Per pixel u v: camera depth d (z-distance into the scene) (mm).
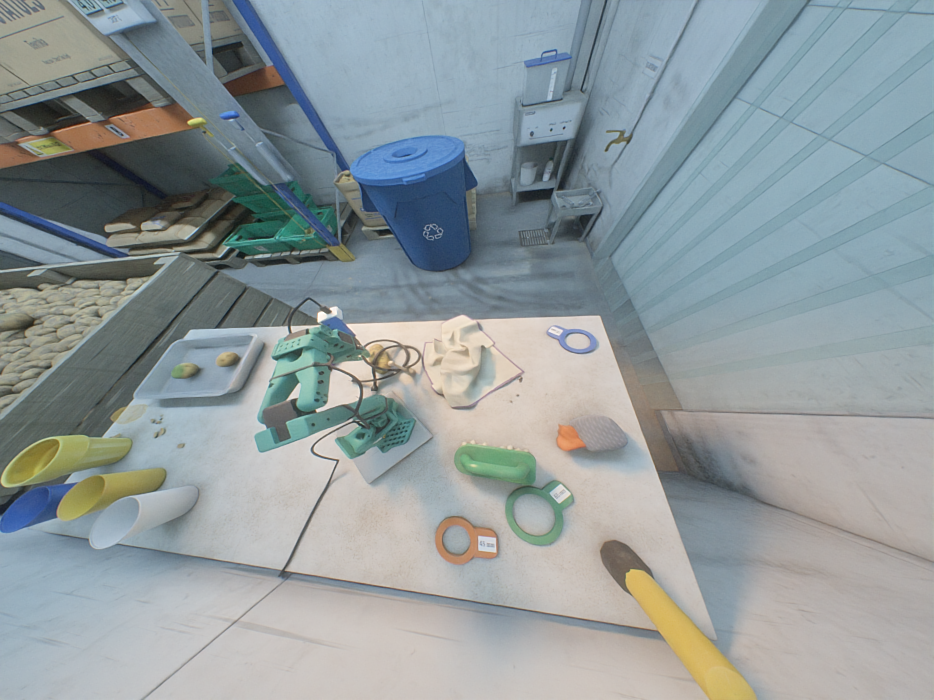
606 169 1436
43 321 765
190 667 218
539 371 429
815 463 547
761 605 304
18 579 317
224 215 2228
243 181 1903
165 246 2049
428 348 491
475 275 1762
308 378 216
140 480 391
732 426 734
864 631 271
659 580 269
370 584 323
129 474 388
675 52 897
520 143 1665
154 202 2436
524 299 1564
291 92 1593
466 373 409
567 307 1476
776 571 370
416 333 519
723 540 455
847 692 211
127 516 352
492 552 299
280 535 348
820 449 538
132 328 660
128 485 376
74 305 822
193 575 332
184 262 778
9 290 1001
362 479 373
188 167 2193
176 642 240
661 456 985
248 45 1385
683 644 172
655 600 208
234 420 467
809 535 482
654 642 252
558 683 213
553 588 278
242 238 2136
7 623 256
